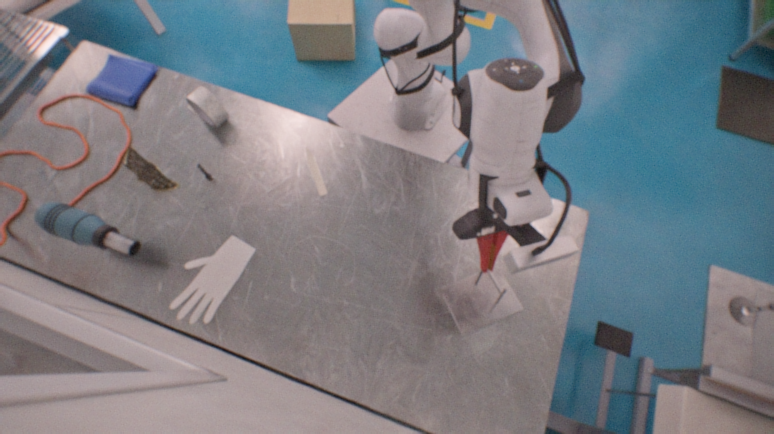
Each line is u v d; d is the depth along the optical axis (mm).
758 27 2105
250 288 966
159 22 2142
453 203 1057
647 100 2107
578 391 1599
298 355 915
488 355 925
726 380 758
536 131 480
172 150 1093
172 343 746
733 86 2137
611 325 1562
